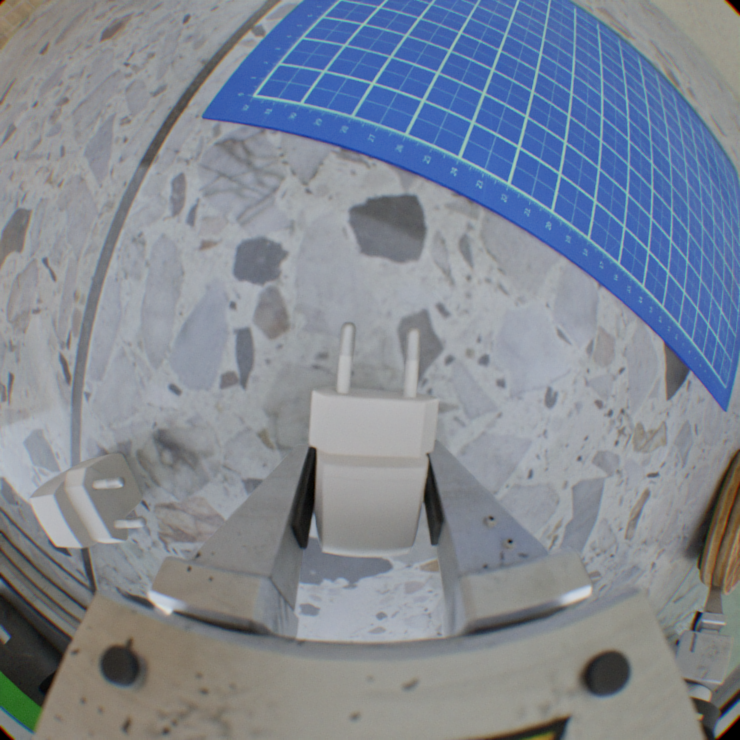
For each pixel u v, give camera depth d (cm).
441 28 9.3
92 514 7.4
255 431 11.7
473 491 6.9
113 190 9.9
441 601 13.4
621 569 14.6
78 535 6.9
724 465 14.8
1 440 10.8
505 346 11.8
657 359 12.4
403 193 10.8
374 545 7.0
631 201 11.0
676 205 11.1
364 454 7.5
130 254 10.4
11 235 9.3
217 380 11.4
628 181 10.8
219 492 11.9
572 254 11.2
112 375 11.0
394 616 13.4
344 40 9.3
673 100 9.9
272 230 10.8
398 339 11.5
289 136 10.2
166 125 9.6
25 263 9.8
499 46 9.5
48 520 6.6
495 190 10.7
